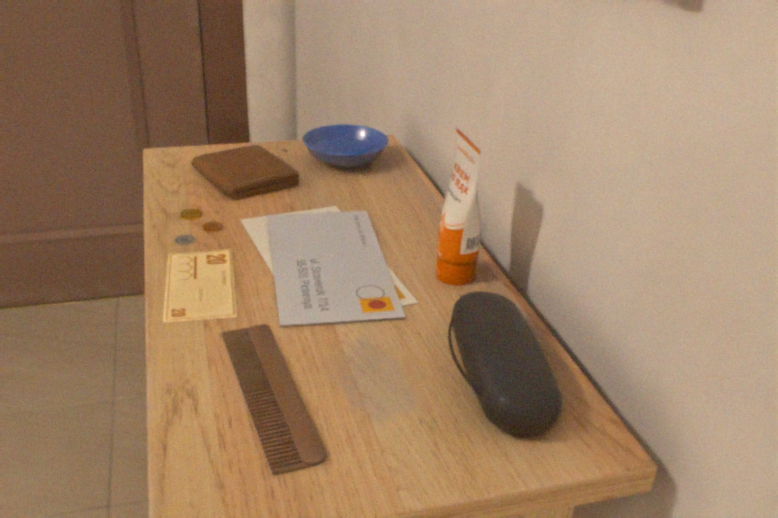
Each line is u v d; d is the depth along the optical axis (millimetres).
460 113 912
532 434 561
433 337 676
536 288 759
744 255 474
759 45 445
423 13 1004
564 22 657
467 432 571
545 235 730
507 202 806
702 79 495
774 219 447
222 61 1968
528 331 627
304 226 846
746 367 481
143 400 1826
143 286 2210
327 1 1563
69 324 2086
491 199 847
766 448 471
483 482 528
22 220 2031
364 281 749
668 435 569
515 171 780
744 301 478
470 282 757
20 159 1957
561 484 530
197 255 785
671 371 558
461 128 913
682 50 511
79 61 1885
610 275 625
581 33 632
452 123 940
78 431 1726
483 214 873
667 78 530
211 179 927
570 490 535
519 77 751
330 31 1562
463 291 745
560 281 710
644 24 549
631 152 580
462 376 629
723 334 499
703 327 518
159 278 744
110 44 1885
